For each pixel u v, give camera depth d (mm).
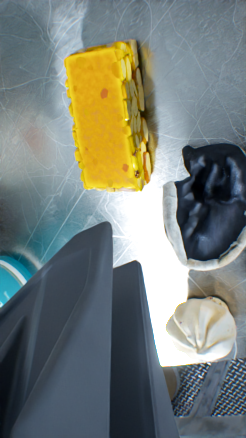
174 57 180
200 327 201
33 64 220
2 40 223
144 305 104
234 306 221
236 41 163
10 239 292
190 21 168
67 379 55
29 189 261
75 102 194
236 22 158
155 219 224
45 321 84
